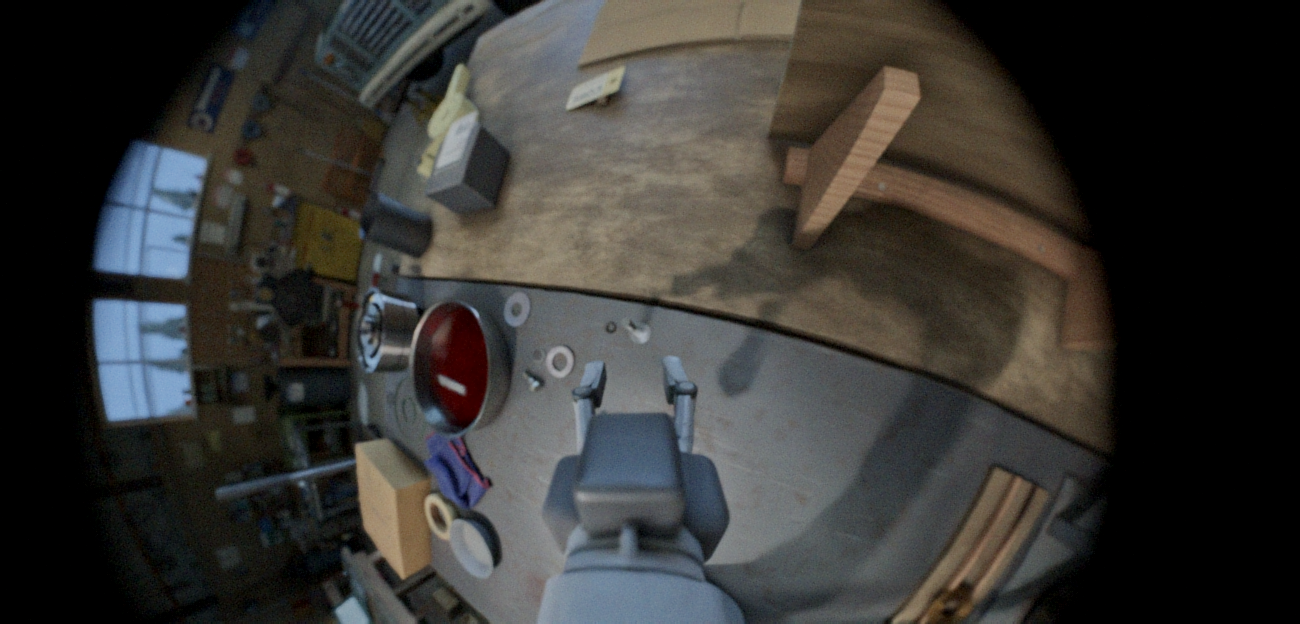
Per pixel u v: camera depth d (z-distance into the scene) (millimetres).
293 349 2167
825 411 203
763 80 180
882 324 172
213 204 1145
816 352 203
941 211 122
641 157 255
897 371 169
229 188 1216
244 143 1127
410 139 2027
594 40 250
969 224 111
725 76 196
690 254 246
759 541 235
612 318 291
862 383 186
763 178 203
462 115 341
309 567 2625
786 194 196
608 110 265
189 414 1448
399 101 2155
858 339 184
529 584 394
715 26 179
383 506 465
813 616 207
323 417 2996
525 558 391
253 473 2174
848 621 188
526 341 349
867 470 186
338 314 2654
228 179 1168
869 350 182
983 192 99
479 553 444
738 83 192
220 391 1717
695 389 116
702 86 210
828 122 124
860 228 170
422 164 379
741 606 245
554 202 313
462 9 754
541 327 336
